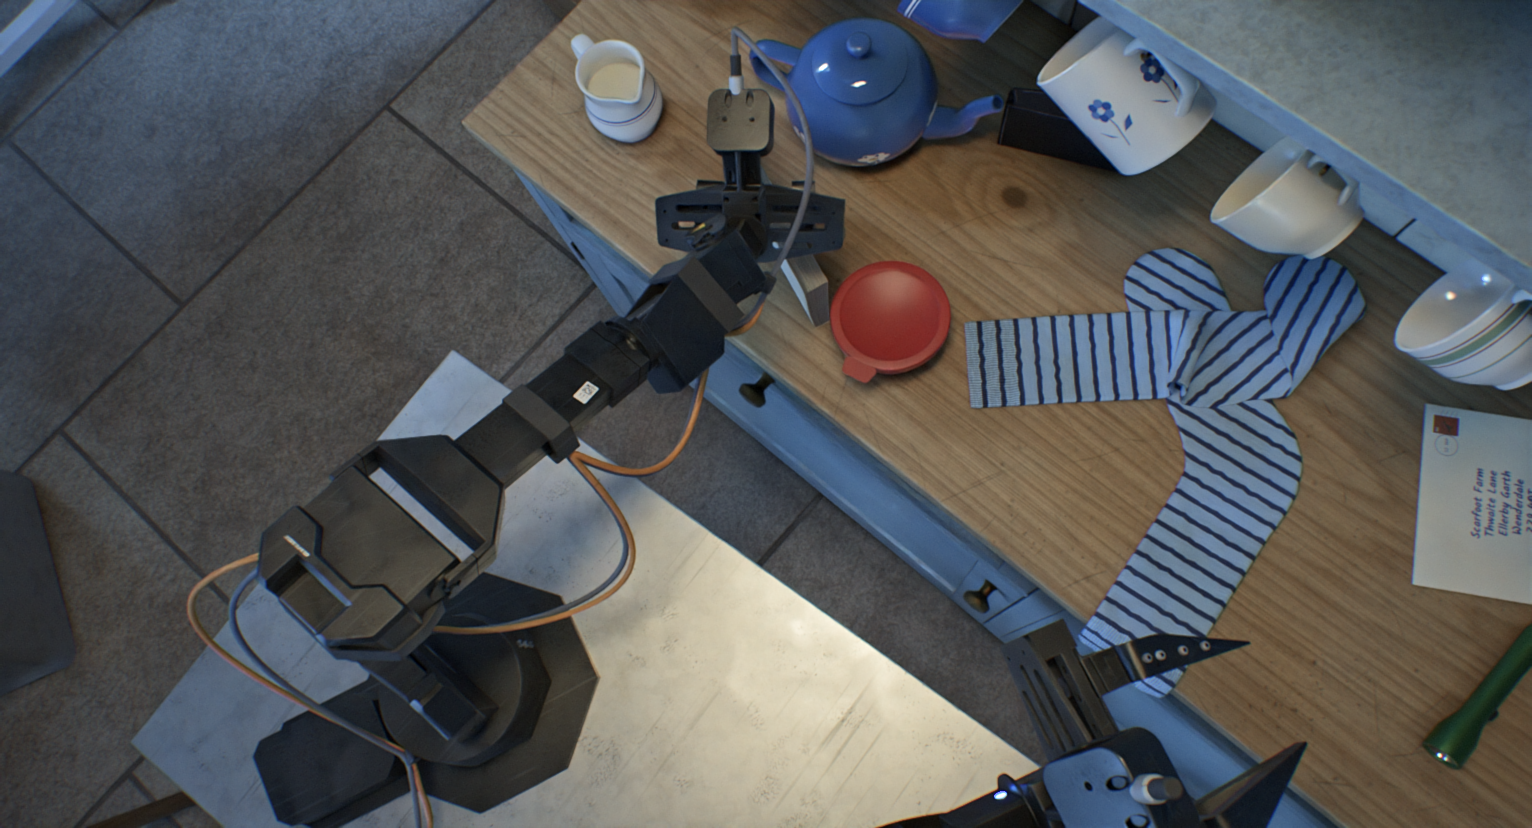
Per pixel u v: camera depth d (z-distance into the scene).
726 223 0.840
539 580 1.094
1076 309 1.070
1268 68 0.663
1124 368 1.049
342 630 0.651
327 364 2.088
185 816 1.909
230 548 2.019
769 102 0.862
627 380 0.765
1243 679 0.976
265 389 2.088
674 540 1.091
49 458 2.096
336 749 1.020
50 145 2.265
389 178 2.171
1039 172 1.108
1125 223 1.087
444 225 2.135
